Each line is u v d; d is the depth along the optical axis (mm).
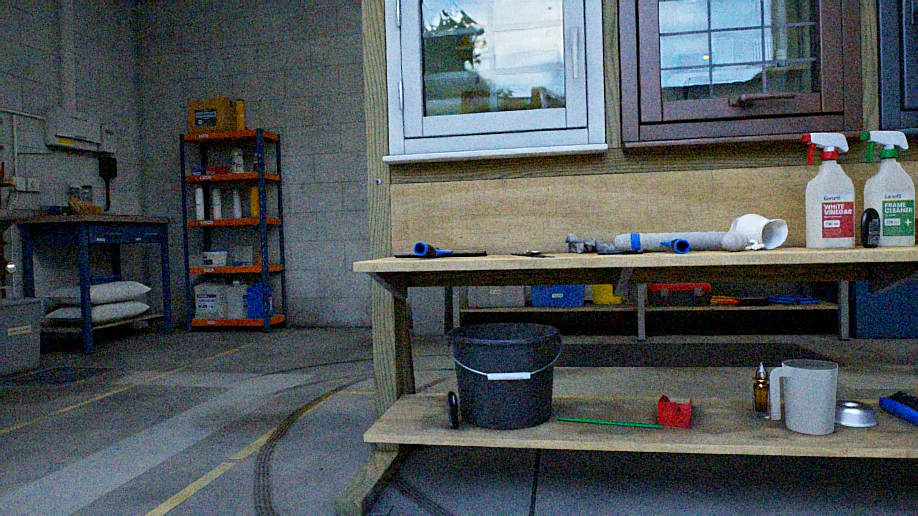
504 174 1641
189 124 4455
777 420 1420
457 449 1853
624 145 1520
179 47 4745
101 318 3851
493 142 1634
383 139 1696
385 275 1494
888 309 3371
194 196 4767
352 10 4464
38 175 3872
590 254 1430
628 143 1504
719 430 1366
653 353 3185
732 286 4034
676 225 1556
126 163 4686
